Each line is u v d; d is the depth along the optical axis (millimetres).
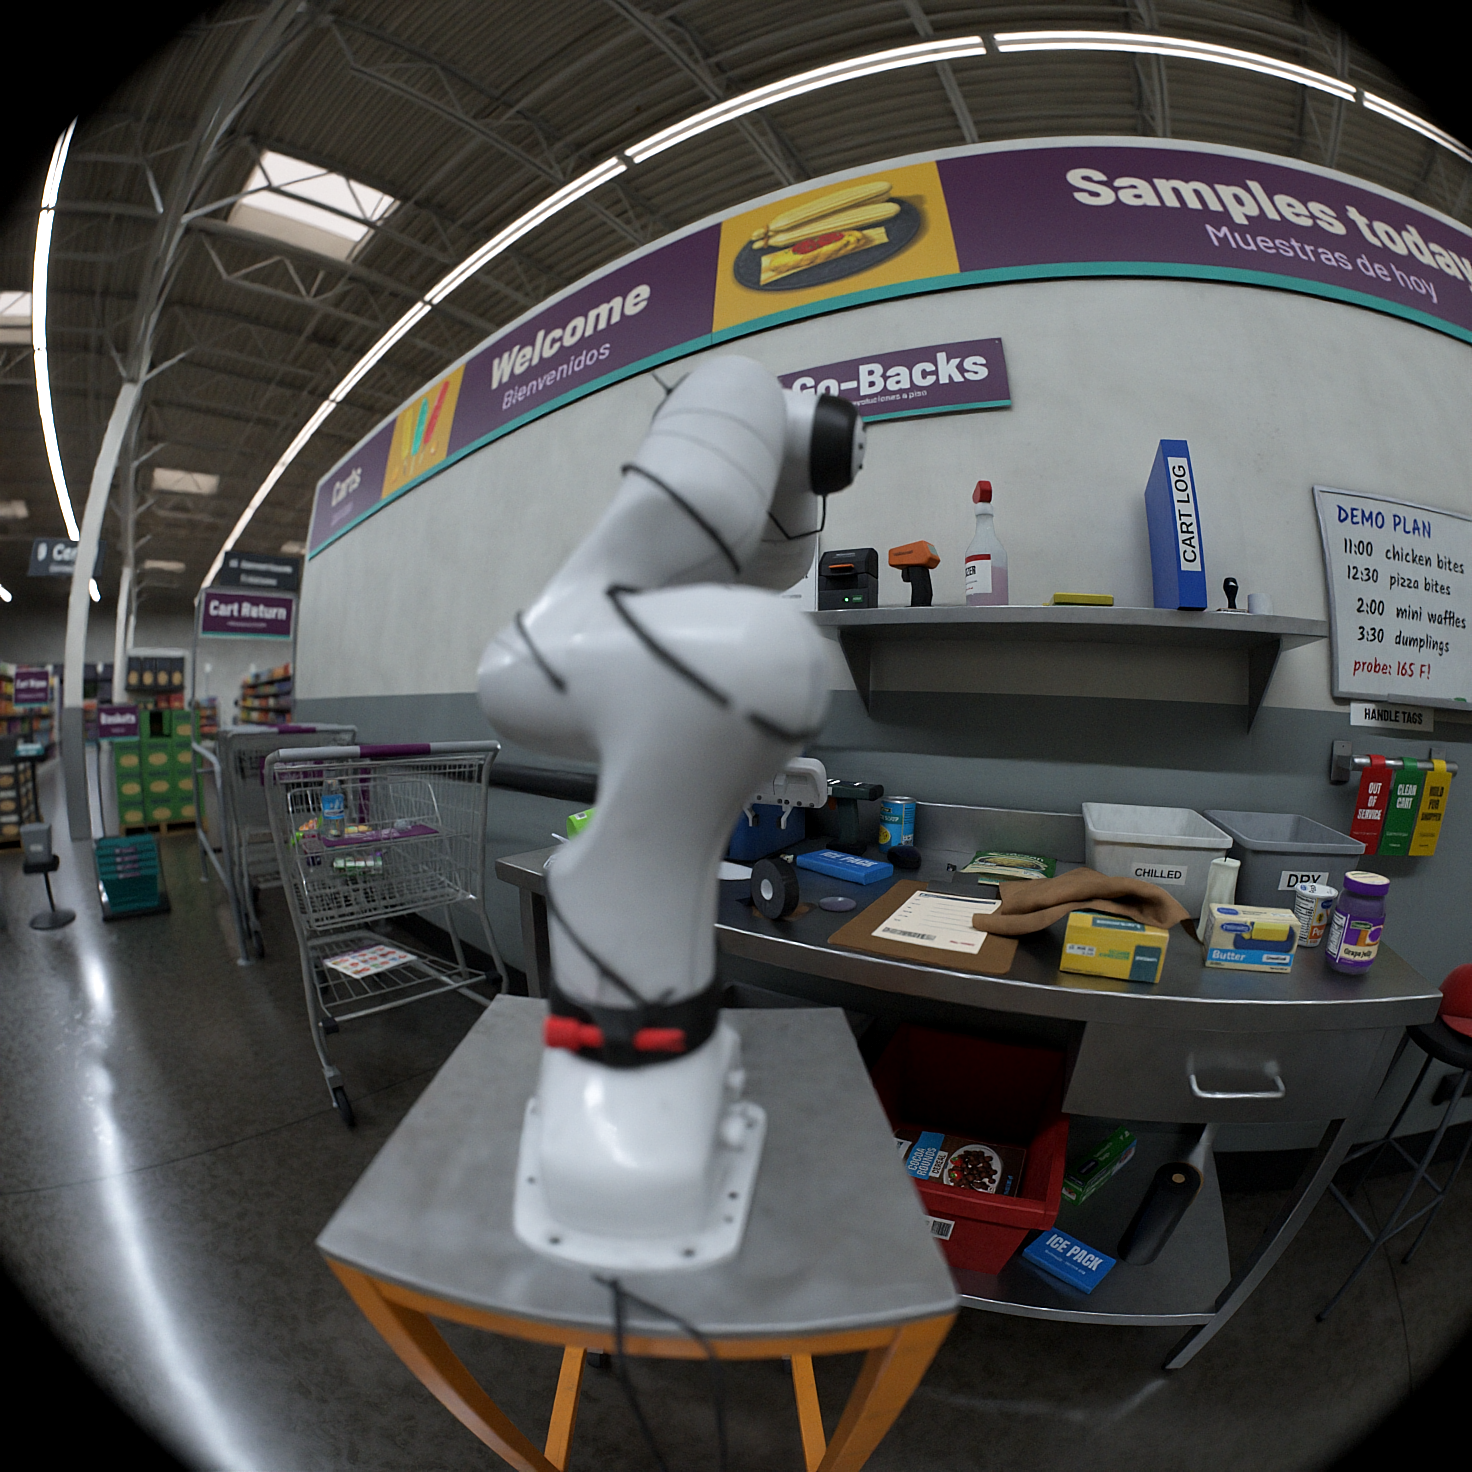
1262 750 854
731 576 405
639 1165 257
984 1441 366
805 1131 372
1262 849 603
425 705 2239
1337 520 704
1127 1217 681
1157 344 870
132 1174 473
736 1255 247
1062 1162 662
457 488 2112
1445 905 573
